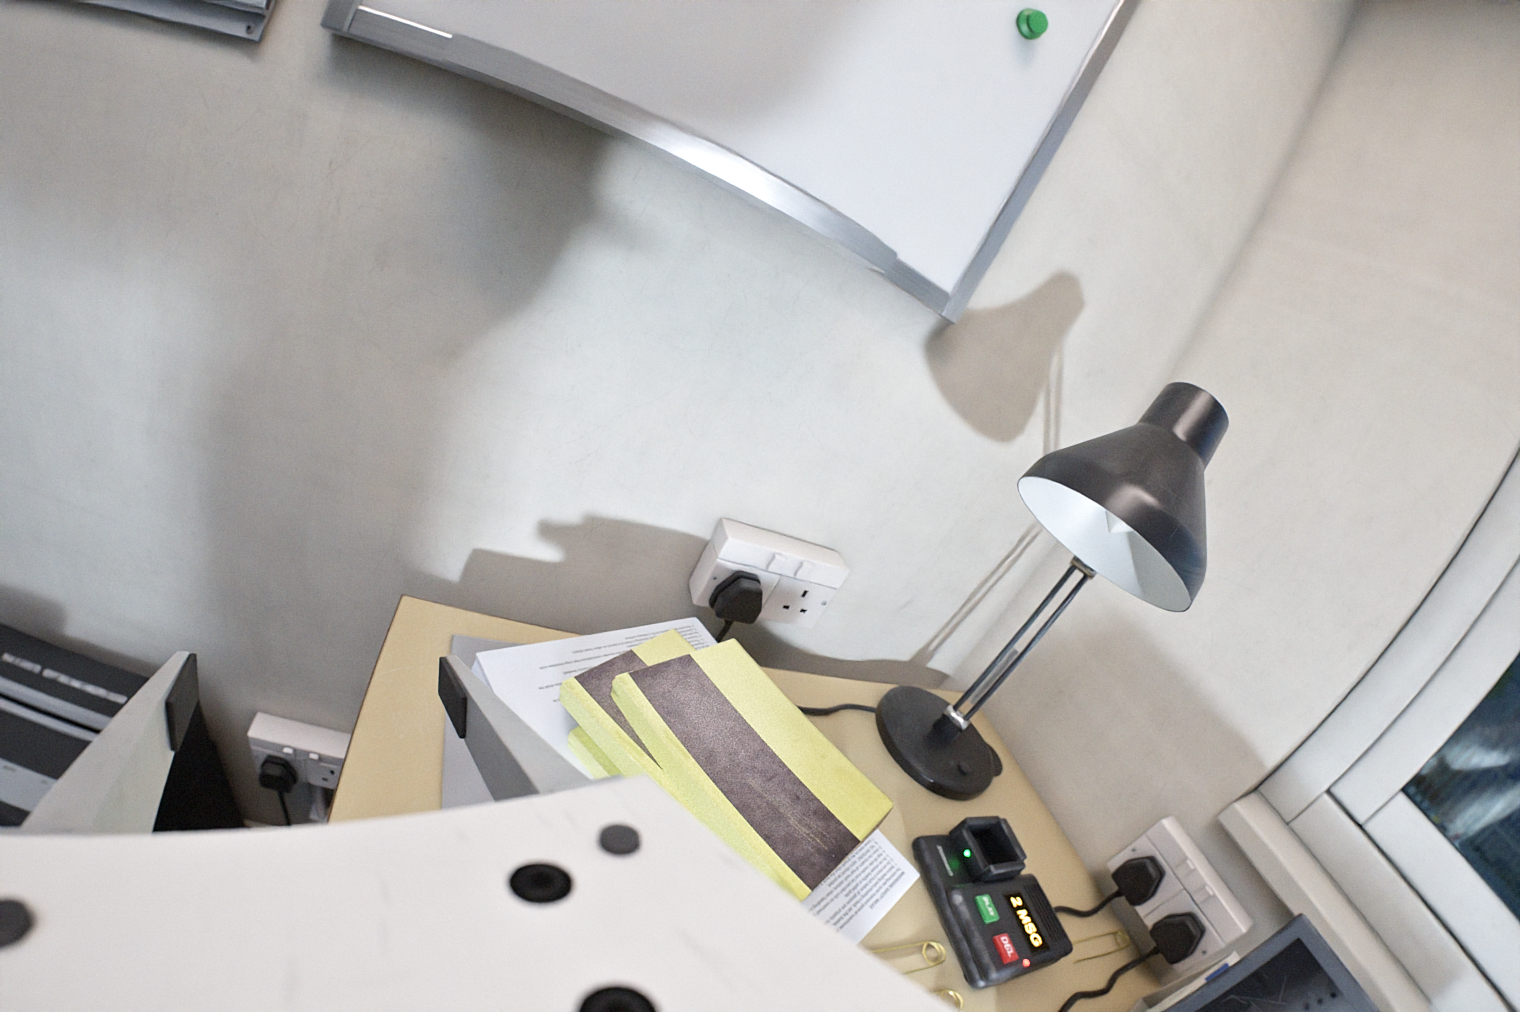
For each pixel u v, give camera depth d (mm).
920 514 607
